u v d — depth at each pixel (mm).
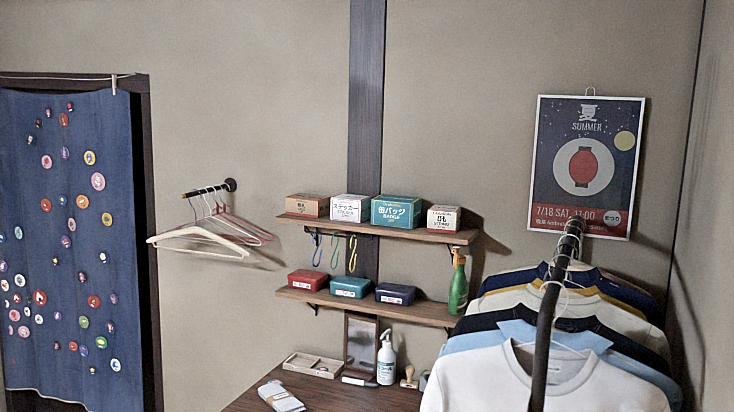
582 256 1844
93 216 2566
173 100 2322
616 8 1692
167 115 2345
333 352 2244
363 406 1934
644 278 1787
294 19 2071
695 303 1258
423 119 1959
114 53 2391
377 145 2029
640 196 1753
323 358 2220
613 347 1283
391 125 2004
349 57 2017
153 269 2503
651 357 1260
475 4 1835
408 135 1988
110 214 2522
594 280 1567
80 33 2439
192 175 2349
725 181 1072
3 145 2704
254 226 2233
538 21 1775
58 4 2457
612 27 1704
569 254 1346
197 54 2244
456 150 1936
